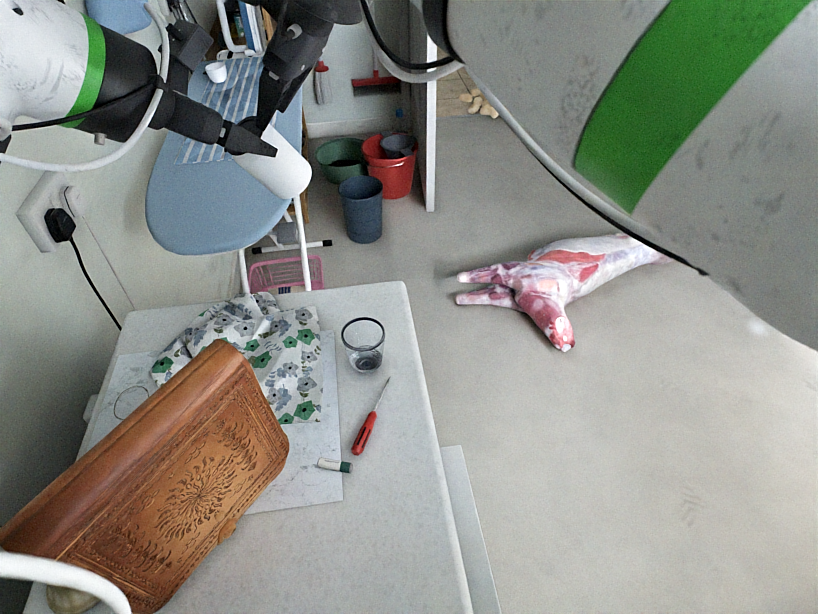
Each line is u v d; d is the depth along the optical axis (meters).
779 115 0.157
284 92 0.566
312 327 0.905
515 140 3.151
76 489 0.441
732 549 1.428
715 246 0.190
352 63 2.977
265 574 0.631
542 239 2.445
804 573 1.379
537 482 1.585
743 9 0.158
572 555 1.430
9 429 0.769
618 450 1.653
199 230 1.098
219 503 0.613
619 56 0.179
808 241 0.163
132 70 0.472
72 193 0.931
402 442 0.754
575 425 1.723
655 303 2.120
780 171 0.161
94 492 0.447
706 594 1.351
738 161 0.167
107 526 0.468
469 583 0.632
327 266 2.351
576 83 0.194
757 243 0.176
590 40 0.183
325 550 0.649
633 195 0.207
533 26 0.197
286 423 0.778
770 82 0.156
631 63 0.177
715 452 1.638
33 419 0.826
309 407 0.796
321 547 0.652
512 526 1.492
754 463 1.607
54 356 0.900
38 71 0.413
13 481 0.765
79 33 0.433
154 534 0.532
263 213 1.136
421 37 2.306
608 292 2.174
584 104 0.196
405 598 0.607
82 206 0.959
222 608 0.605
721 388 1.811
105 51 0.450
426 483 0.708
